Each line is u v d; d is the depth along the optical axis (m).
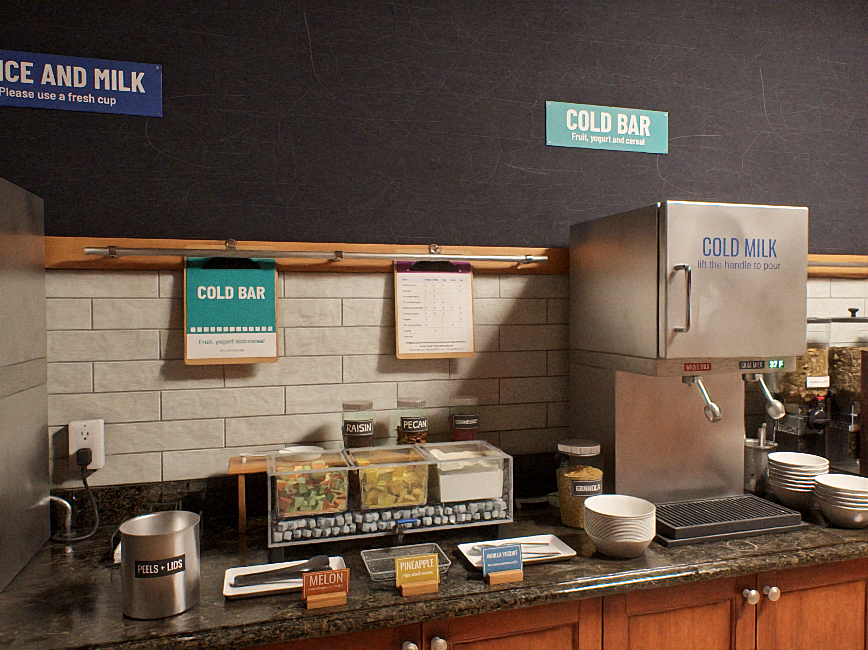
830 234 2.223
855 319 1.991
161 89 1.613
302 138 1.716
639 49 1.995
